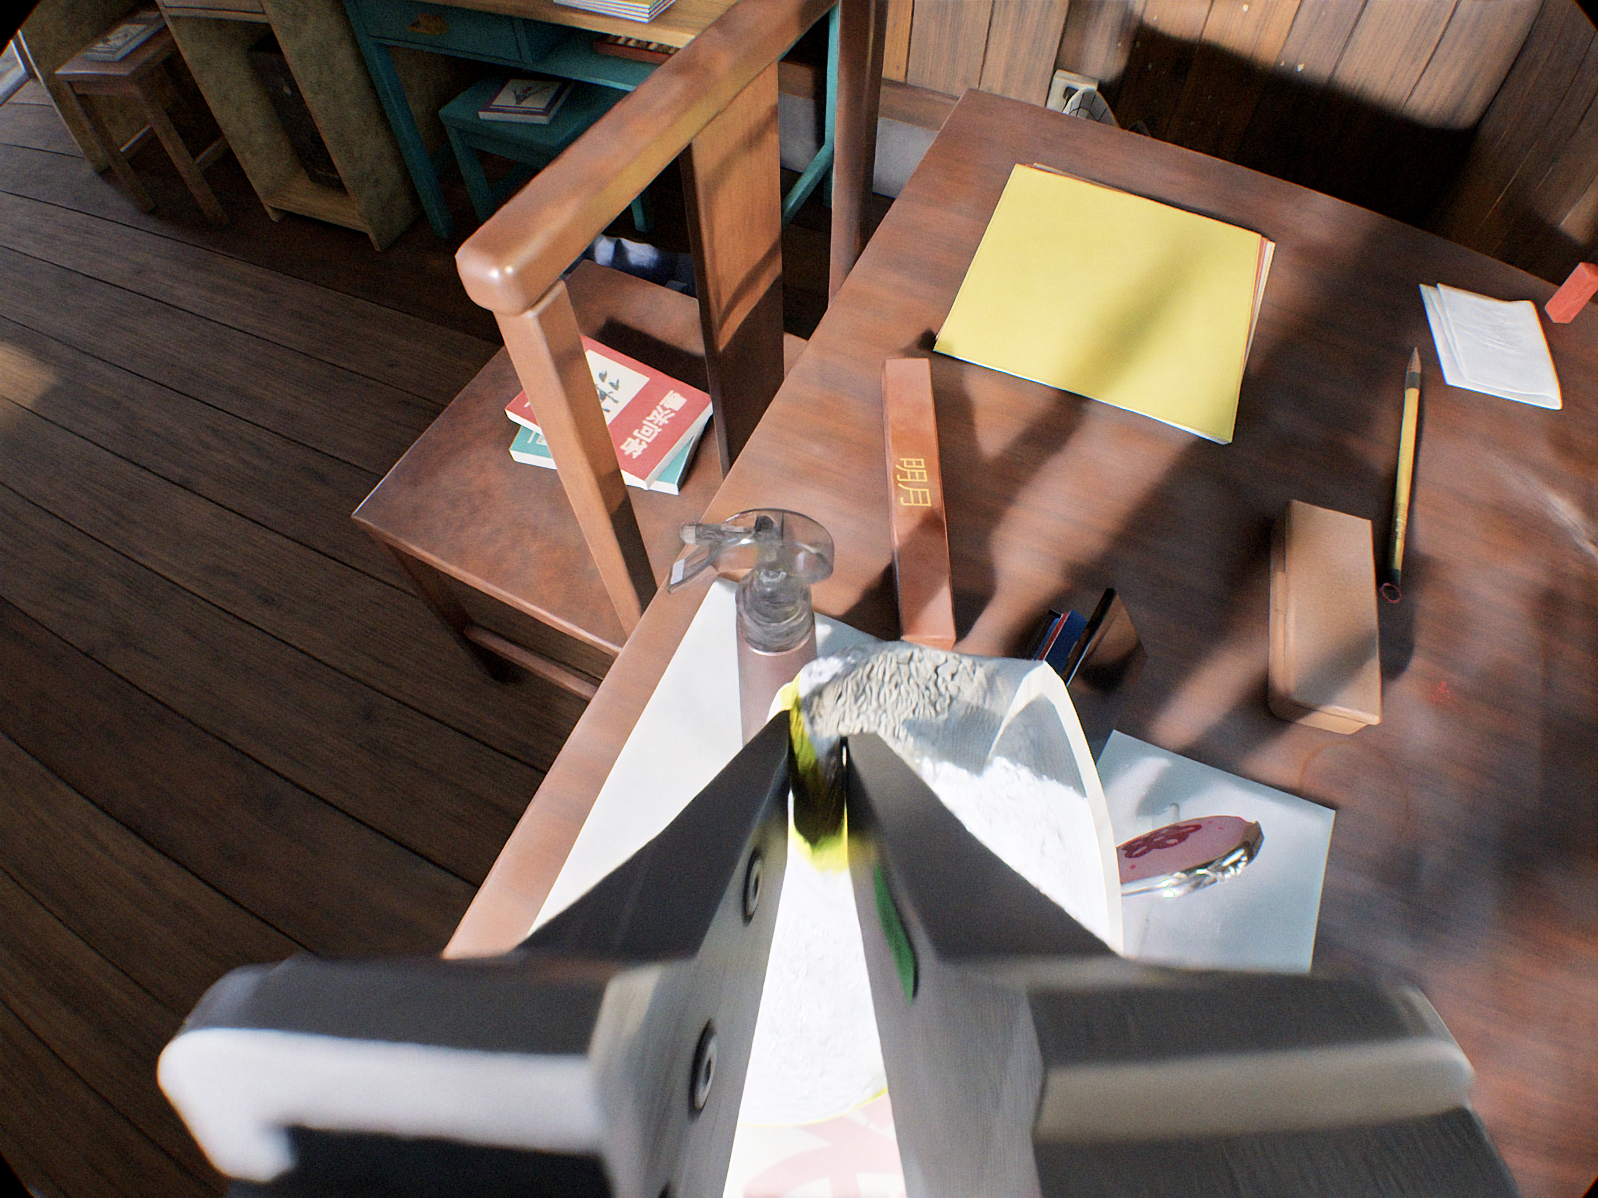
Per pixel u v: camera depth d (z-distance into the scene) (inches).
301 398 65.51
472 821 49.59
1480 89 48.46
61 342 69.71
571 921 2.91
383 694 53.58
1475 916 18.05
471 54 55.62
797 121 74.51
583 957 2.60
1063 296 27.18
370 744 51.78
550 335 18.54
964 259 28.32
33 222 79.01
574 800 19.41
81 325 70.47
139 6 67.62
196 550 58.55
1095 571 22.46
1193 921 18.08
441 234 74.28
